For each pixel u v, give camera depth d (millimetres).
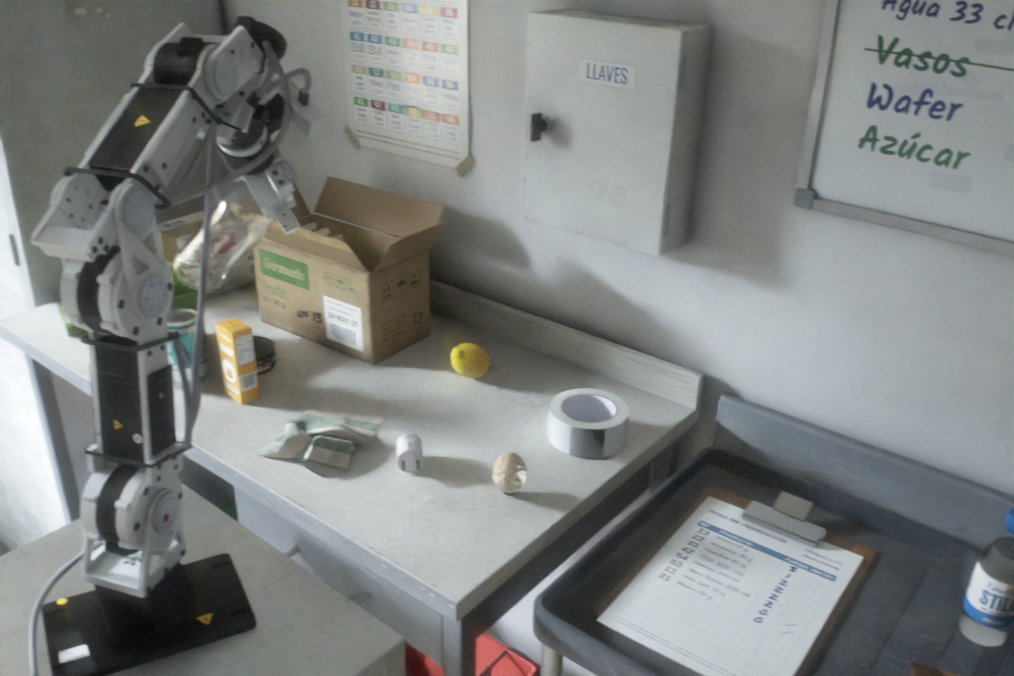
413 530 1113
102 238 787
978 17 983
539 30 1265
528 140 1342
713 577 1099
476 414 1359
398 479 1207
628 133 1231
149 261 843
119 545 901
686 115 1209
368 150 1696
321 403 1380
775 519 1188
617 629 1019
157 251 852
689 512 1217
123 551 914
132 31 1672
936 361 1160
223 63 901
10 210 1612
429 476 1215
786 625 1029
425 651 1135
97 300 822
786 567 1118
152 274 850
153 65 900
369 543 1090
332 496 1172
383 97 1620
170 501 927
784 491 1266
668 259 1363
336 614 1004
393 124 1627
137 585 914
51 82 1582
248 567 1070
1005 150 1015
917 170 1086
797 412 1314
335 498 1168
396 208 1570
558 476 1221
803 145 1175
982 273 1087
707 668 970
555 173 1331
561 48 1252
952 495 1183
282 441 1231
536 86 1300
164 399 900
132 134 850
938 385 1169
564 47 1249
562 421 1254
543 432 1318
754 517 1192
